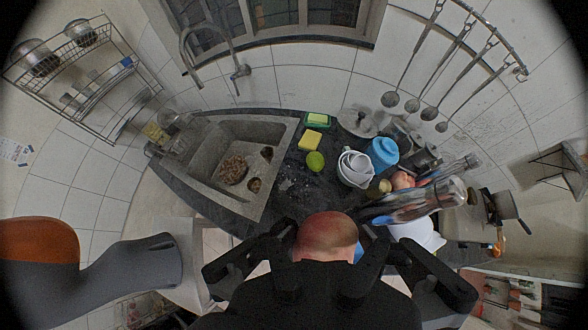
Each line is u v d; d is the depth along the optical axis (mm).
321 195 314
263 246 83
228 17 145
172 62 222
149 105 353
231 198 324
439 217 204
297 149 384
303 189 325
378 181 316
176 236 248
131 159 333
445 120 176
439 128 177
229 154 624
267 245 77
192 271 202
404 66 144
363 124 301
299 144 362
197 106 565
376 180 318
